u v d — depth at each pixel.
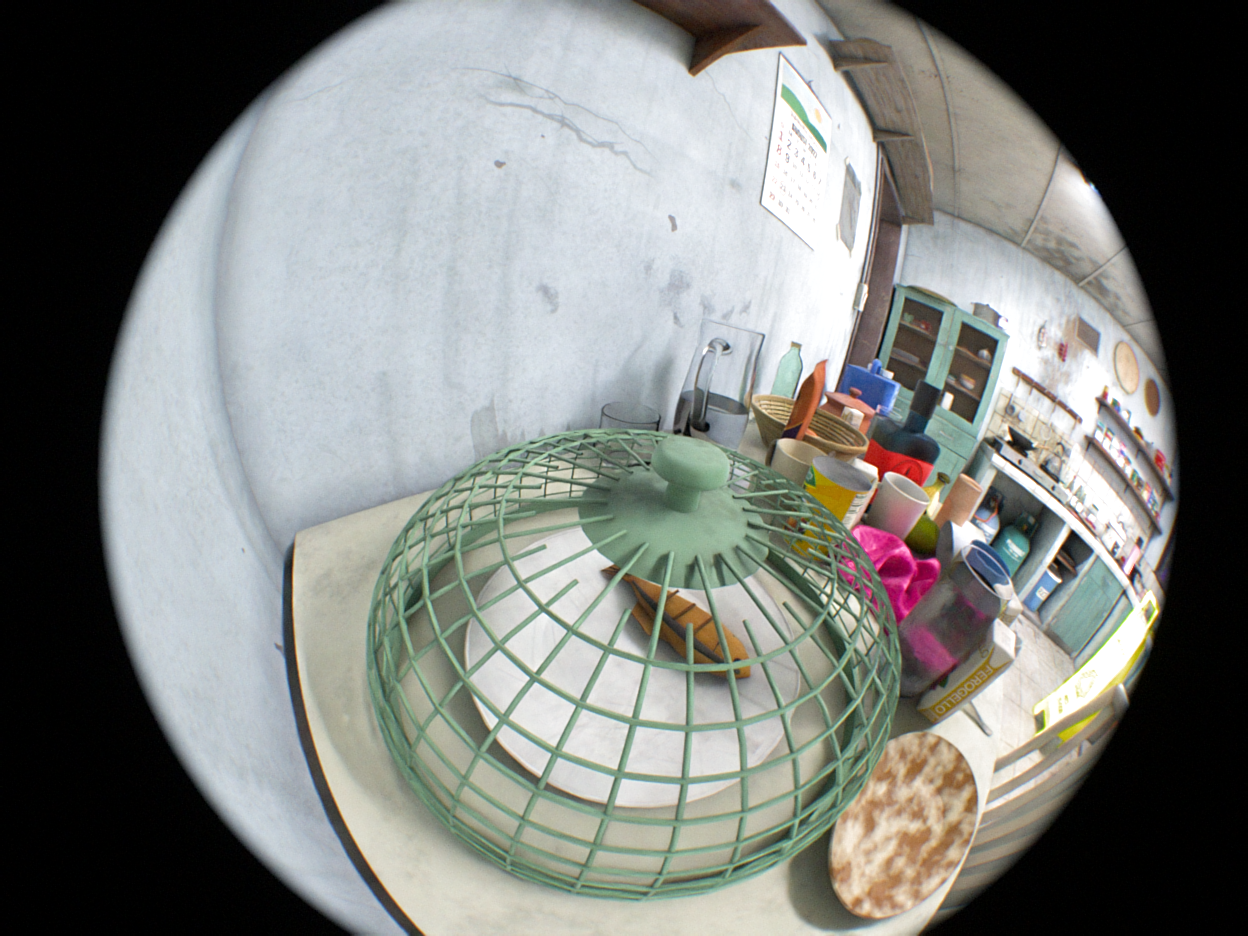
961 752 0.113
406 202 0.189
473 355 0.331
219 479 0.121
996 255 1.026
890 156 0.739
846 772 0.131
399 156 0.151
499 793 0.123
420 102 0.118
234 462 0.154
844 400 0.821
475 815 0.062
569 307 0.382
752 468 0.227
